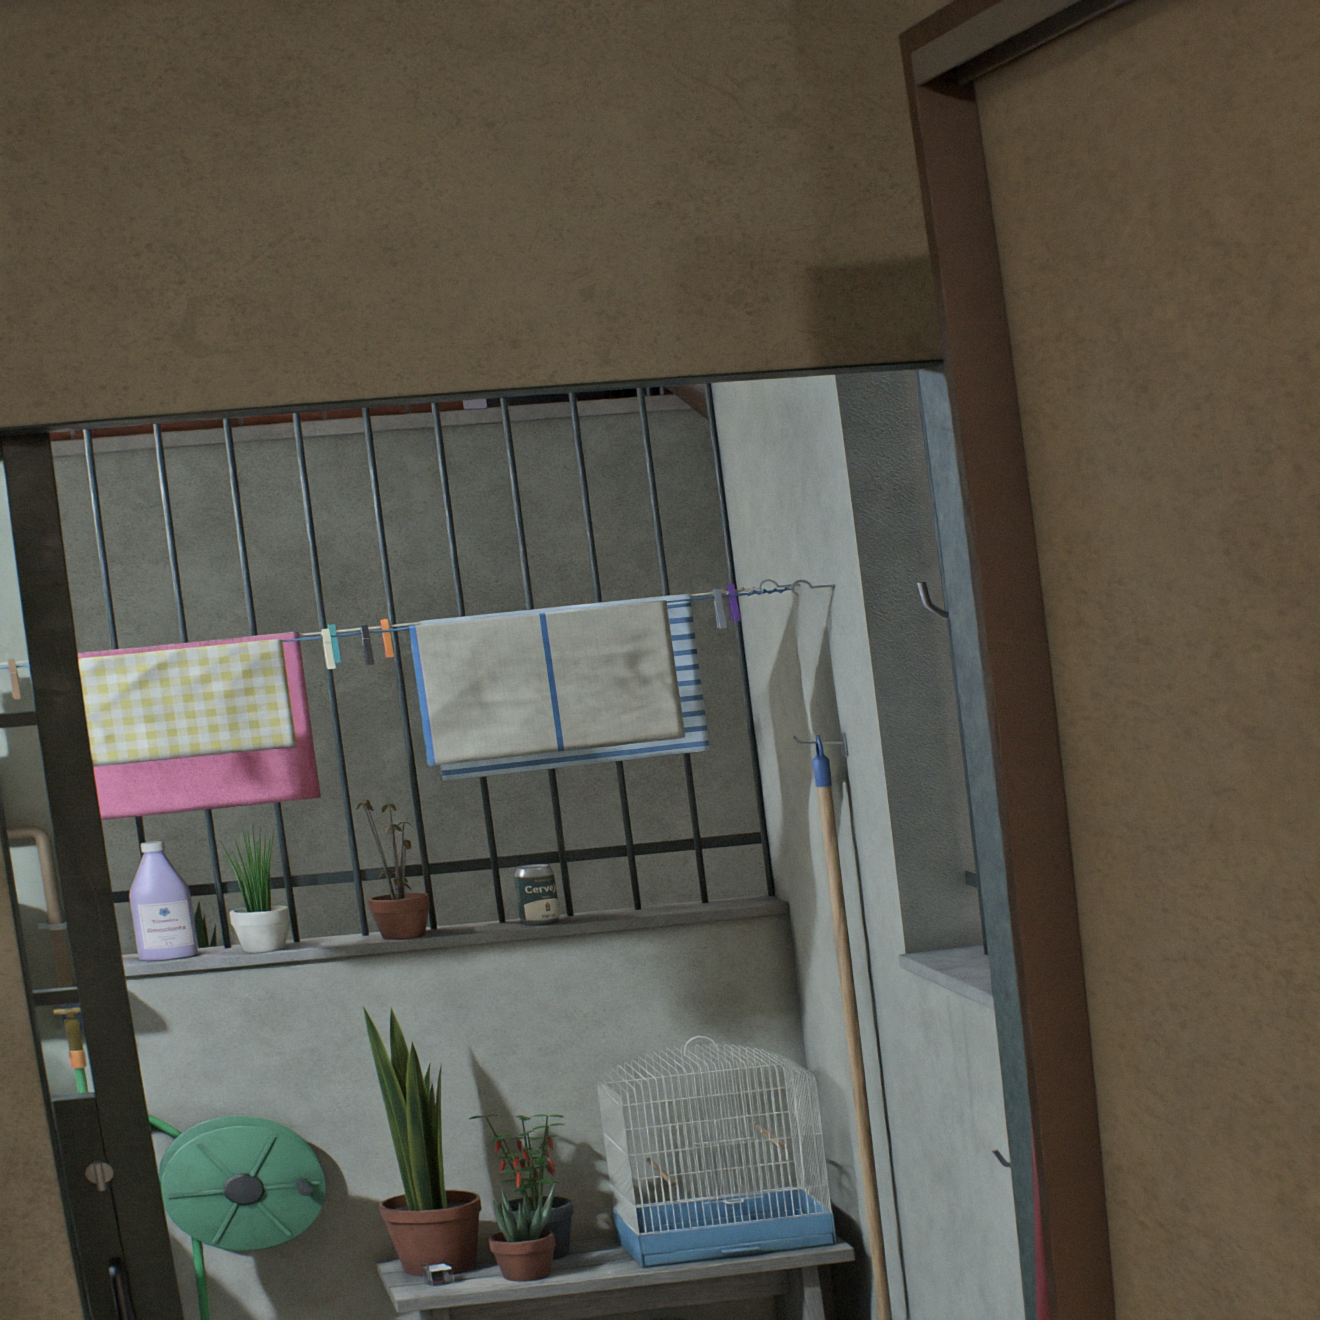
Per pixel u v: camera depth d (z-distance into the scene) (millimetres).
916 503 4559
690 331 2761
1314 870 1425
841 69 2777
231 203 2684
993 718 1782
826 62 2774
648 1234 4998
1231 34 1375
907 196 2792
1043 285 1694
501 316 2730
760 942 5313
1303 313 1349
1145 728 1633
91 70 2657
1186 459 1519
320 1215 5194
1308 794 1422
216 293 2685
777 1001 5322
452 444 7997
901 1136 4744
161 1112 5139
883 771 4570
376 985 5197
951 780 4584
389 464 7970
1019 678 1778
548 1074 5255
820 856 5034
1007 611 1775
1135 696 1642
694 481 8114
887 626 4558
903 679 4565
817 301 2781
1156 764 1623
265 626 7929
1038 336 1716
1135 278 1551
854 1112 5033
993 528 1772
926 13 2789
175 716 4531
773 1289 5144
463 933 5218
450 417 7969
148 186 2670
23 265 2653
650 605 4651
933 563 4567
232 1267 5170
